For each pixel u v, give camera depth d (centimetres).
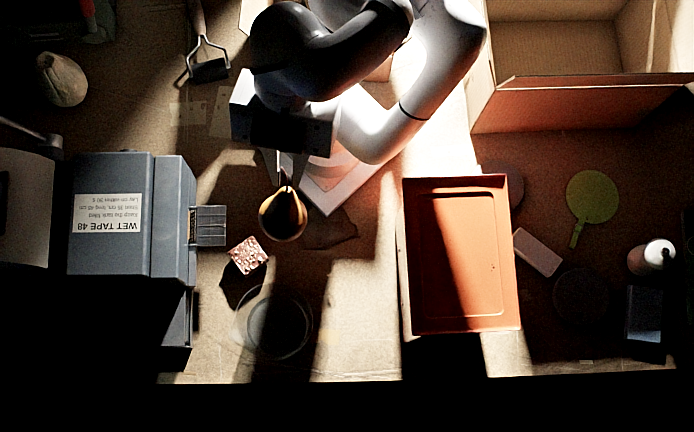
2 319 124.4
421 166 133.7
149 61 136.8
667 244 121.7
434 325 101.1
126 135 133.2
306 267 128.6
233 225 129.9
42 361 123.0
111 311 118.6
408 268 102.6
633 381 212.2
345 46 76.6
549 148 135.5
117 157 114.1
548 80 106.7
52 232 118.3
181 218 116.1
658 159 135.8
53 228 118.6
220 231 122.2
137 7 139.5
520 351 126.3
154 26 138.6
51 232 118.2
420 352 125.7
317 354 125.0
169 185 115.8
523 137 135.8
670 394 211.6
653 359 126.7
